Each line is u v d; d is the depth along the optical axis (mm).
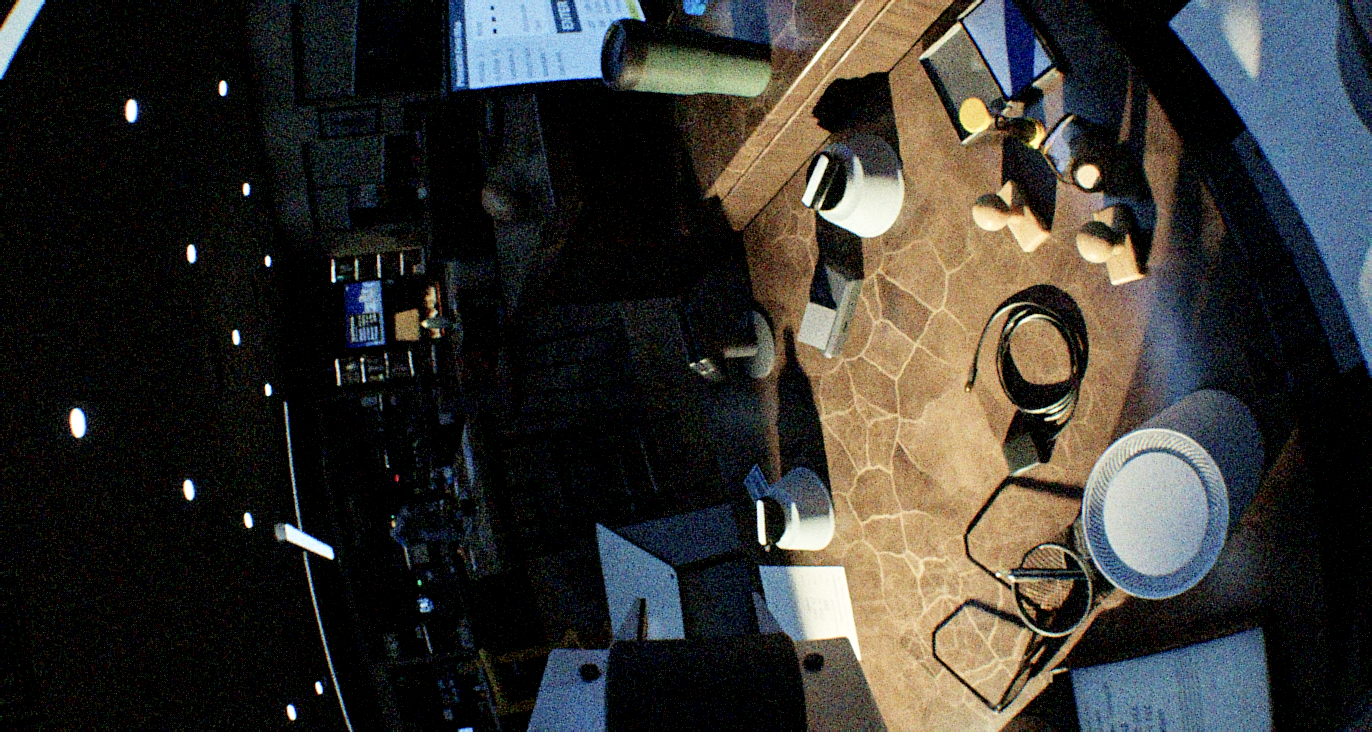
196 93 3061
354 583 6701
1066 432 479
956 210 571
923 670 649
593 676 167
